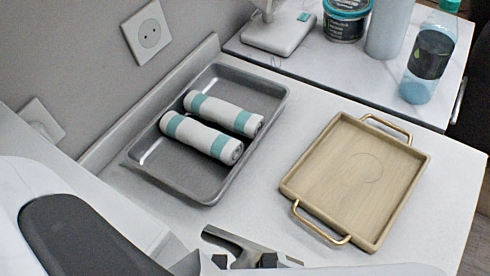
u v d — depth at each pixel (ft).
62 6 1.303
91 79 1.601
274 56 2.323
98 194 0.688
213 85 2.189
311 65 2.236
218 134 1.759
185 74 2.151
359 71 2.165
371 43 2.163
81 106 1.613
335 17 2.151
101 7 1.480
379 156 1.739
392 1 1.852
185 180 1.765
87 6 1.412
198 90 2.109
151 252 0.607
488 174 3.837
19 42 1.199
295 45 2.297
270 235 1.554
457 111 2.240
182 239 1.576
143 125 2.001
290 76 2.243
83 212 0.175
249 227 1.585
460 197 1.584
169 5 1.849
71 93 1.532
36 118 1.382
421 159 1.690
